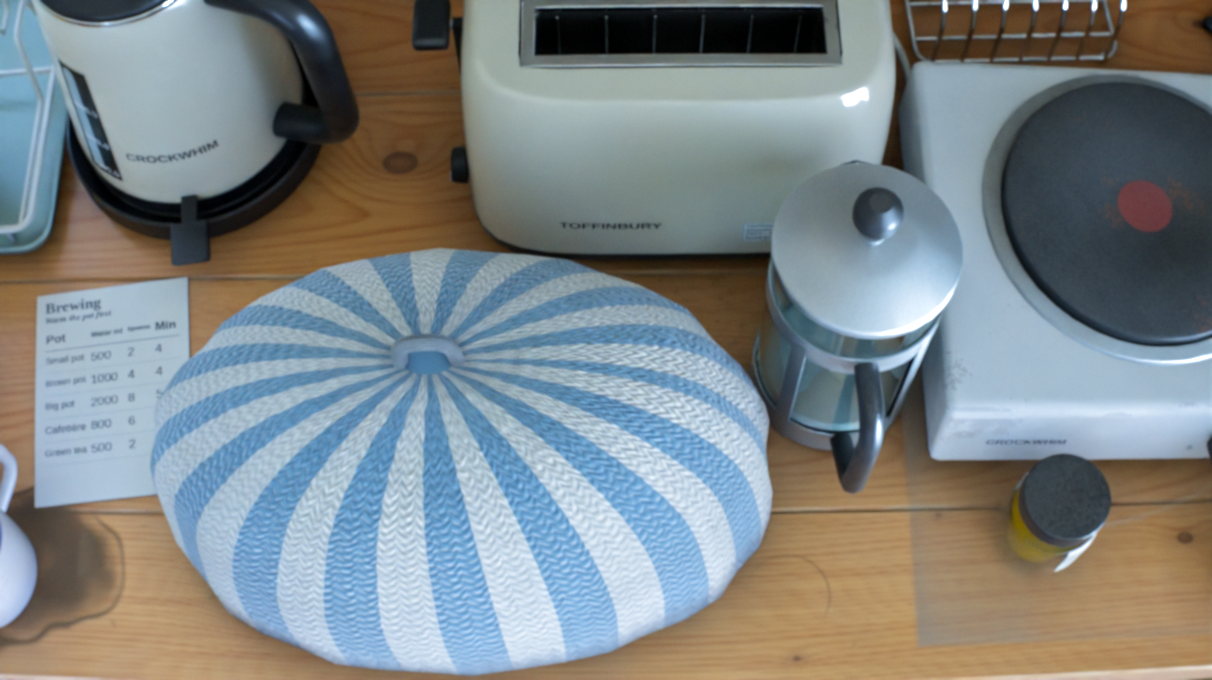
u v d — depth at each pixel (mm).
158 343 1018
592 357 779
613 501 786
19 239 1048
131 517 973
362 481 762
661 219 972
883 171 853
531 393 767
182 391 813
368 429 761
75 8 865
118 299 1031
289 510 778
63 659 936
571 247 1007
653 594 869
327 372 770
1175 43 1108
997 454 952
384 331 777
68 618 946
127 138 963
